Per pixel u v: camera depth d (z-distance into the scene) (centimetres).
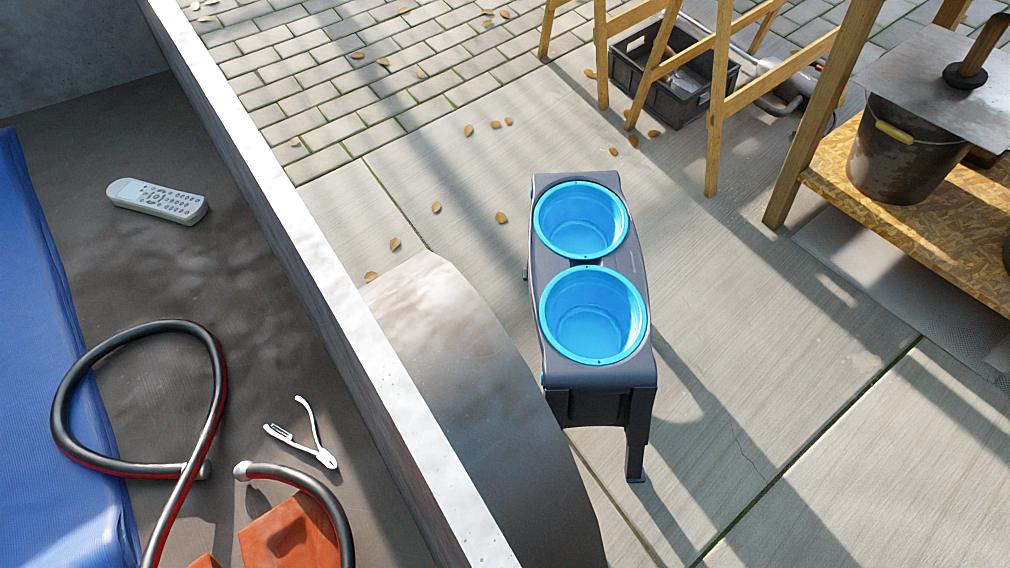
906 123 142.8
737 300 166.5
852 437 142.6
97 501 80.9
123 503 81.3
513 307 165.6
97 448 85.3
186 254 107.5
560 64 237.4
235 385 91.6
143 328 96.0
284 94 226.0
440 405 80.5
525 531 80.6
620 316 126.6
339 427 87.1
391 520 79.1
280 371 92.9
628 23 212.9
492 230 183.5
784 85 215.5
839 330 160.4
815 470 137.8
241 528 79.1
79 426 87.3
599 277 126.7
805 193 191.5
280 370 93.0
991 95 140.0
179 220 110.9
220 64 237.1
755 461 138.9
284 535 72.5
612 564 125.7
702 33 248.7
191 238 109.8
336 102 223.4
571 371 110.6
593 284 127.7
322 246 61.6
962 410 147.1
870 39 242.7
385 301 92.2
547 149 206.5
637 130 212.1
